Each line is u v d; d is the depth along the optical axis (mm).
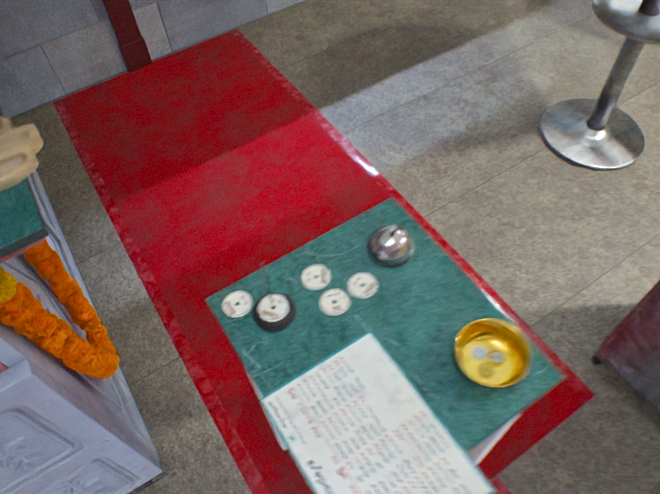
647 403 1670
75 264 2072
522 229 2094
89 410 1158
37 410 1008
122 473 1439
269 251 2077
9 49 2405
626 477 1544
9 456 1069
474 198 2197
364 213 1003
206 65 2800
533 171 2272
